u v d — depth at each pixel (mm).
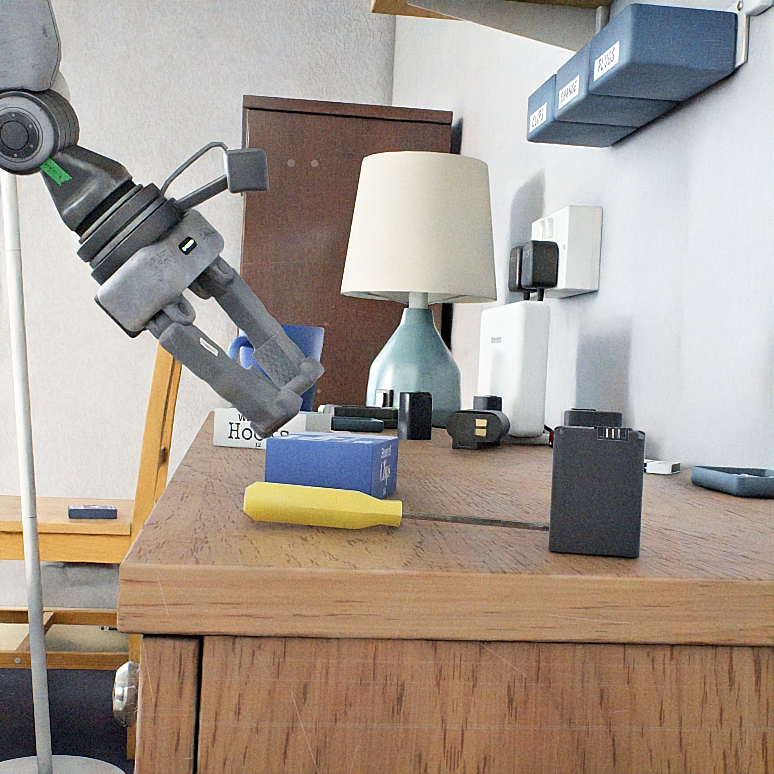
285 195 1948
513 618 362
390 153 1406
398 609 358
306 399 1080
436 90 2287
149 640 354
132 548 373
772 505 620
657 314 1021
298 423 844
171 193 2926
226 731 356
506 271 1609
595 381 1187
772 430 792
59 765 2075
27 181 2882
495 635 362
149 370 2926
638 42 860
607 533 405
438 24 2301
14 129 665
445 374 1429
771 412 795
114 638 2913
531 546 421
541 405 1070
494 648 366
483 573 362
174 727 355
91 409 2909
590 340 1211
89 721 2434
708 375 904
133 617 348
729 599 371
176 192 2928
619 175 1143
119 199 685
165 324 685
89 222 685
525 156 1531
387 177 1404
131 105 2911
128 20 2907
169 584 349
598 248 1190
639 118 1036
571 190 1308
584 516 407
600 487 406
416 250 1380
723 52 869
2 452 2884
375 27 2985
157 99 2919
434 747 364
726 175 888
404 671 362
